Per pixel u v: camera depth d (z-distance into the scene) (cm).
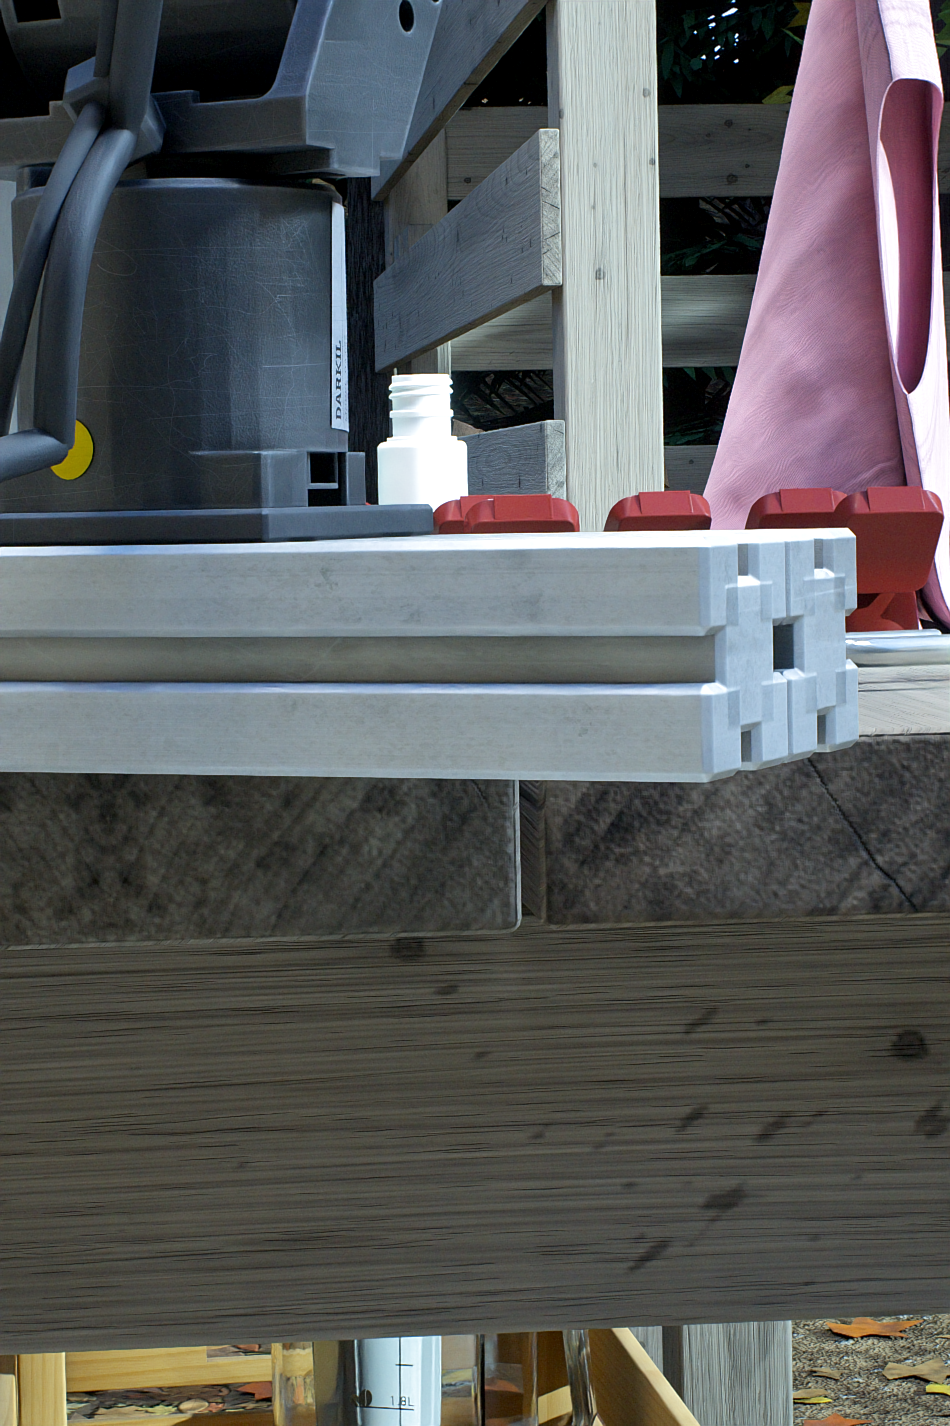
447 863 68.0
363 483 66.3
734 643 57.7
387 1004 73.3
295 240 62.6
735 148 534.5
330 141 61.9
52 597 61.6
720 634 57.3
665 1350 196.5
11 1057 72.6
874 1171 74.5
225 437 61.9
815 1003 74.1
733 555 57.6
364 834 67.9
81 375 62.1
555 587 57.6
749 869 69.0
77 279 59.2
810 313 100.9
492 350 532.9
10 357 59.8
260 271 62.1
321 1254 73.4
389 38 63.8
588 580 57.4
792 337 101.1
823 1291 74.5
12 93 66.9
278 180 62.4
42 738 61.8
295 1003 73.1
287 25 62.7
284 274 62.4
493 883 68.2
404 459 127.1
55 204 59.5
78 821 67.3
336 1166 73.4
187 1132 73.0
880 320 101.4
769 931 73.9
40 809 67.2
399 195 521.3
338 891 67.9
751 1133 74.2
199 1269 73.2
